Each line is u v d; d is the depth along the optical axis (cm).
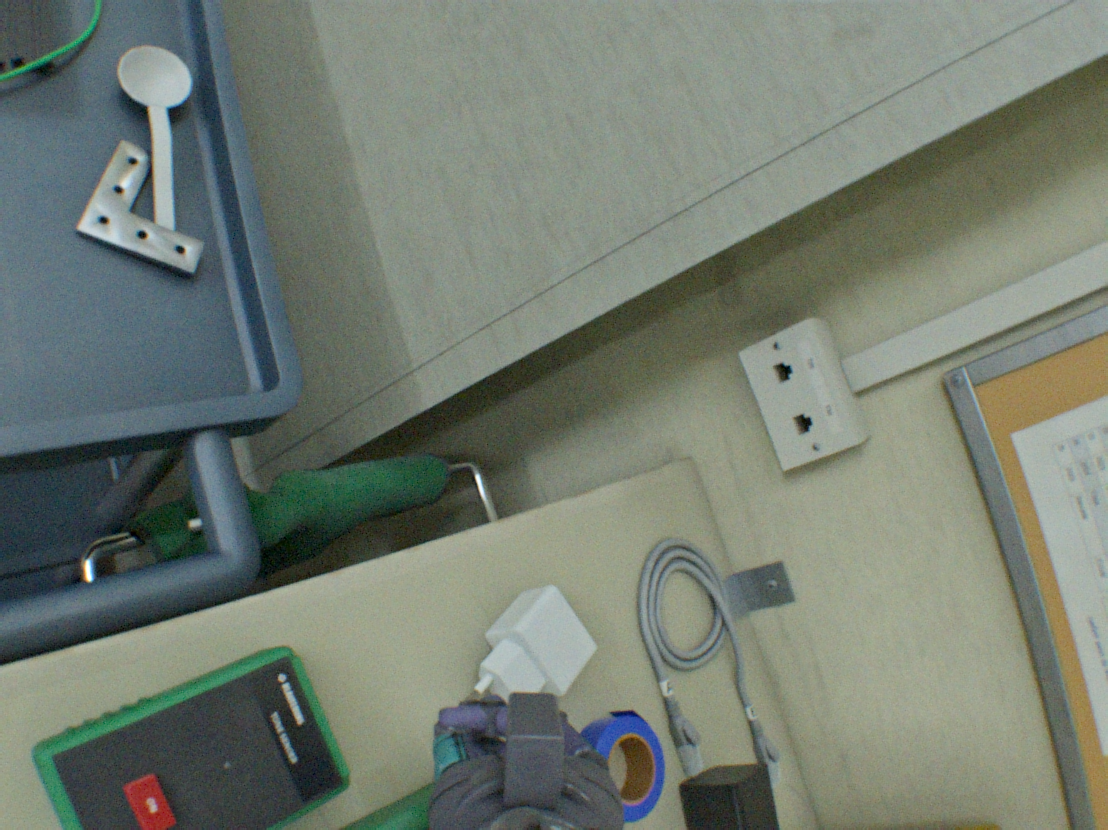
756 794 36.5
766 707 47.1
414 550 32.6
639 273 36.3
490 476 66.3
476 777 18.3
